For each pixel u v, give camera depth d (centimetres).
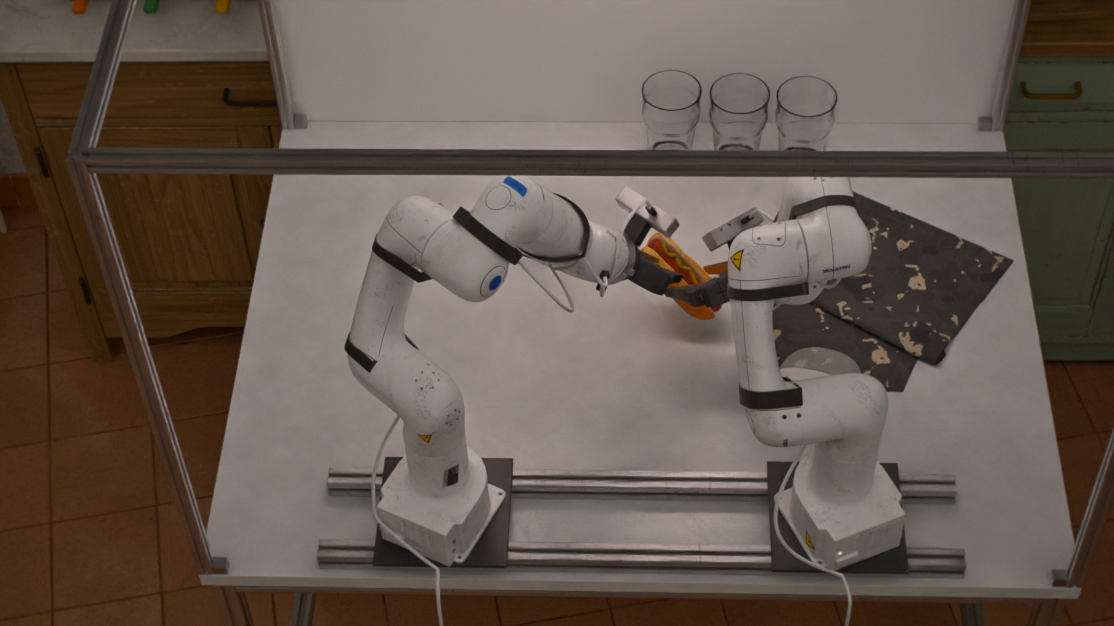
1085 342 361.2
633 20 289.0
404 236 224.3
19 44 312.7
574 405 267.7
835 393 227.3
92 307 365.7
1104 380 368.4
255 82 318.8
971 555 249.2
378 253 227.5
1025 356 271.1
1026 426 262.9
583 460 261.3
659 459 261.0
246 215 345.8
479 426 265.8
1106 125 317.3
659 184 296.1
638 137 303.2
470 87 301.0
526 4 287.3
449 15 289.6
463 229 220.9
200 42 311.7
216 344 381.3
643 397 268.3
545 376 271.4
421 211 224.4
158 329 371.0
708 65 295.5
